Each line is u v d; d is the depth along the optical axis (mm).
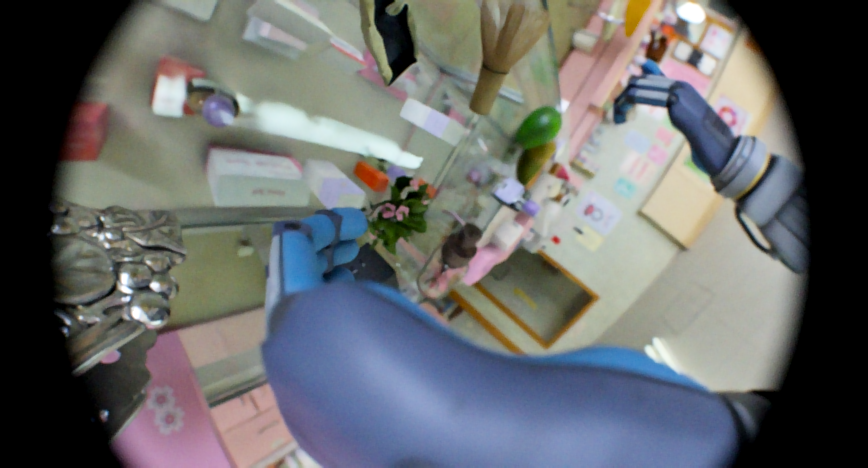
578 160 2582
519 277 5636
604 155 2588
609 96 2036
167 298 66
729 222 1499
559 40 2020
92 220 52
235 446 694
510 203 436
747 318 865
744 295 977
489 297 3563
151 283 62
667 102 151
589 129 2405
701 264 1656
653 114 2193
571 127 2475
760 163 107
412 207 219
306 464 865
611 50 2082
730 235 1411
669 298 1879
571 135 2522
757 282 909
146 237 73
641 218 2420
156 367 107
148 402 89
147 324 53
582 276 2854
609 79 2009
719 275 1334
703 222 1904
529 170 422
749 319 846
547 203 829
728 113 1569
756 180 113
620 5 1473
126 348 74
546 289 5559
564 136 675
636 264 2484
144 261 66
